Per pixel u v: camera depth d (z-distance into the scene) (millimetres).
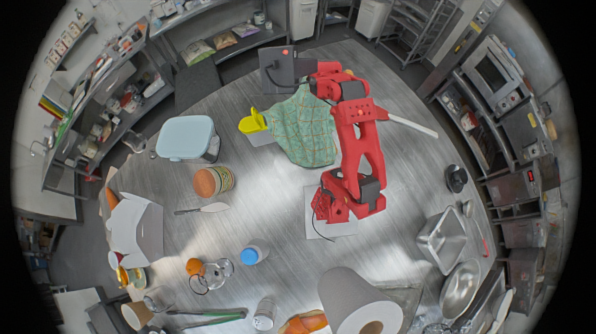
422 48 1666
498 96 696
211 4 802
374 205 231
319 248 433
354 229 430
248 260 322
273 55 182
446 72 1130
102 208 429
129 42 667
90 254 1009
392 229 445
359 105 189
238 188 472
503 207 1061
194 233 434
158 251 383
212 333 342
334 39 1876
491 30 530
